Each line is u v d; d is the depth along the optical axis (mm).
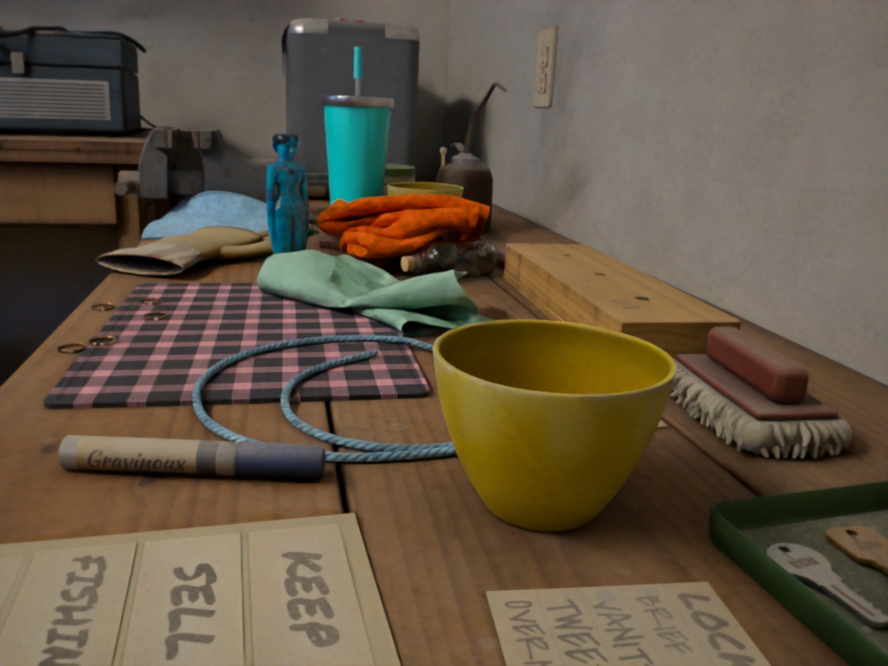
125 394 425
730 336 447
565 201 1097
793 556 288
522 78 1276
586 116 1016
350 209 783
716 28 710
